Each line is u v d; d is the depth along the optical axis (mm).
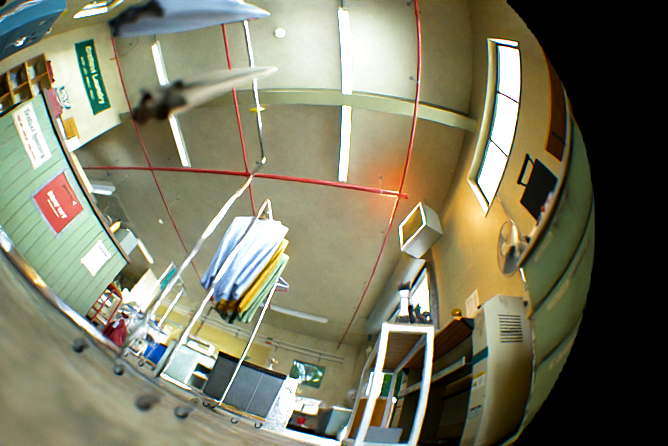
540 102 455
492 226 1411
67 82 2422
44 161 1209
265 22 2152
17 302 494
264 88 2811
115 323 2305
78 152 5617
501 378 480
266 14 786
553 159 481
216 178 4278
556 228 297
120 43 2842
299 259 4906
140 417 442
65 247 1520
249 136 3435
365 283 4611
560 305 193
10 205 997
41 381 213
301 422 4856
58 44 1893
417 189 2866
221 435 748
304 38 2162
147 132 4121
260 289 1679
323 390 5935
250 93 2651
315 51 2236
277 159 3530
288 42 2265
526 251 491
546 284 321
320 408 5259
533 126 653
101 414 289
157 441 326
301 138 3142
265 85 2788
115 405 409
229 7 598
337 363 6549
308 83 2566
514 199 1060
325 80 2455
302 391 6026
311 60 2338
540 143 611
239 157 3771
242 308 1465
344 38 1956
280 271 1858
